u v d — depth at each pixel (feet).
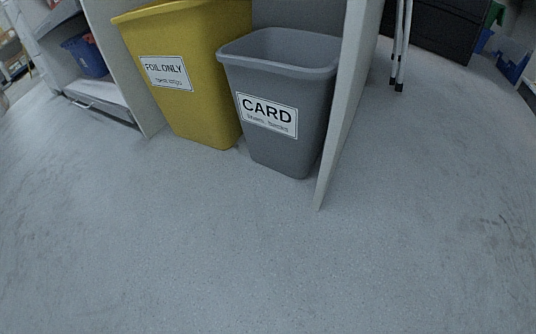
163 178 1.759
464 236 1.277
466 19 2.857
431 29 3.555
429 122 2.165
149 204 1.590
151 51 1.223
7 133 2.848
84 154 2.033
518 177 1.577
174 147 2.003
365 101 2.408
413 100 2.461
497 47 3.745
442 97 2.563
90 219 1.485
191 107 1.574
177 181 1.734
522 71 2.944
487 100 2.648
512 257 1.067
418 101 2.451
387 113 2.257
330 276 1.223
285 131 1.300
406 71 3.055
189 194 1.648
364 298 1.113
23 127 2.835
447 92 2.679
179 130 1.974
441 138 1.988
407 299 1.069
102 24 1.144
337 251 1.325
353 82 0.783
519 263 1.015
